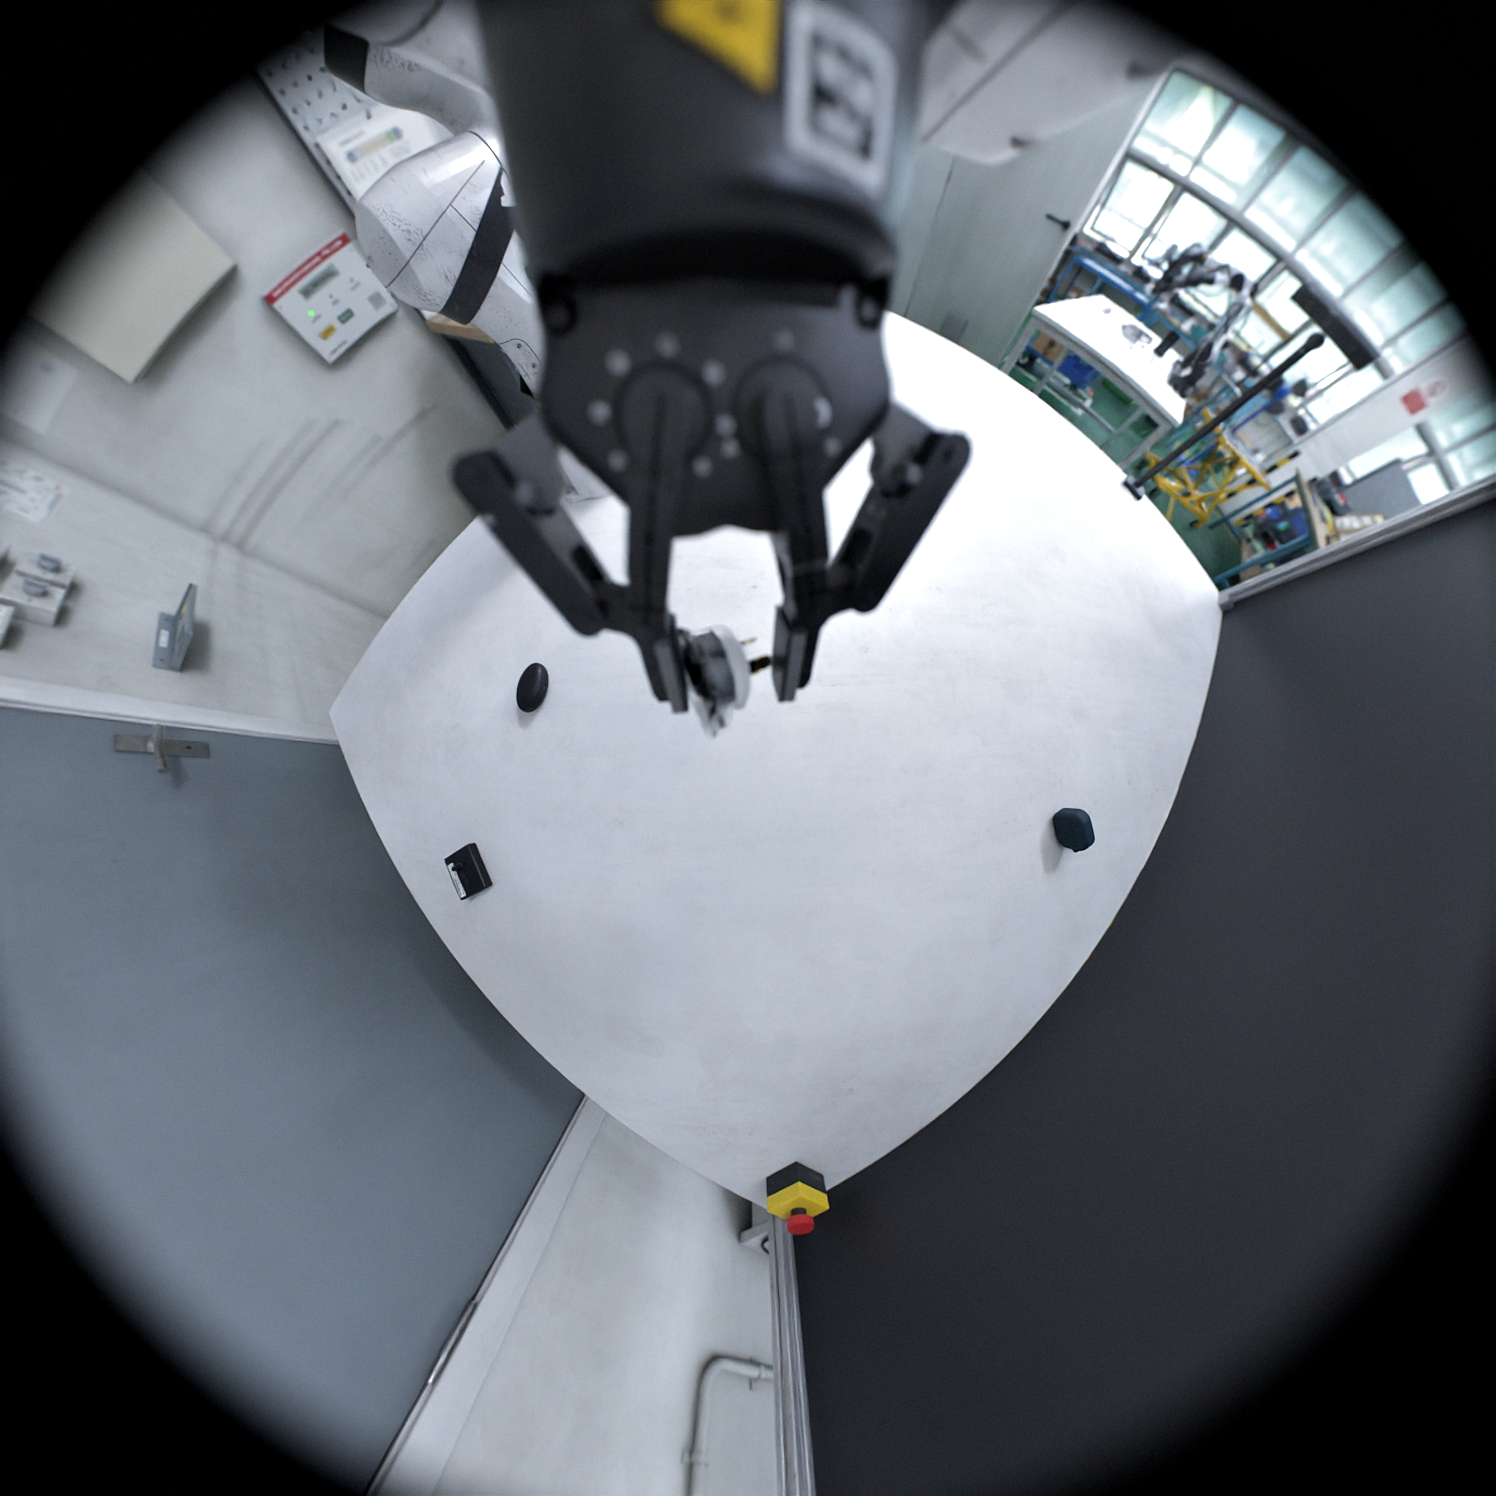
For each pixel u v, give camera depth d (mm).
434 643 379
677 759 350
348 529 708
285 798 357
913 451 60
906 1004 314
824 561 76
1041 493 375
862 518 84
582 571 89
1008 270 561
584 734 356
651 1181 361
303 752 442
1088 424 1301
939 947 320
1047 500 374
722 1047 316
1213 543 1183
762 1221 339
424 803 356
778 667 124
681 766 349
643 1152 410
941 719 345
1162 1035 159
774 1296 150
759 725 351
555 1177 275
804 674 123
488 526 57
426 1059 302
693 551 374
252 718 341
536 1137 321
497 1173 235
